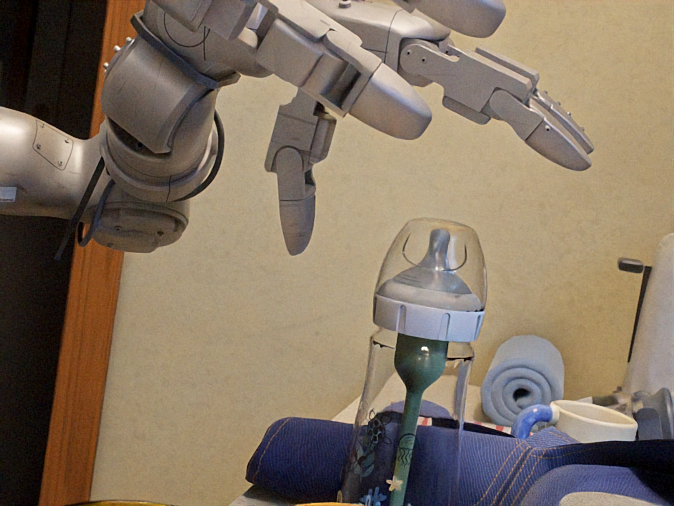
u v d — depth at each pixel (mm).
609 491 635
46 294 2605
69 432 1320
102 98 622
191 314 1296
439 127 1224
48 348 2638
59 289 2633
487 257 1219
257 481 735
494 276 1219
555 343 1208
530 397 1039
